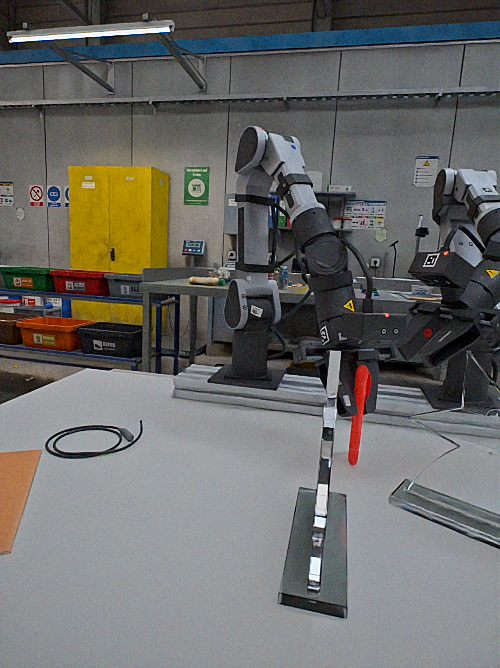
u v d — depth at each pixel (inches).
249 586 13.68
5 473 19.40
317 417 28.98
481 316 21.13
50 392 31.10
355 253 21.63
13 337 107.70
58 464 20.77
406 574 14.60
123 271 184.14
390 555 15.52
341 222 173.82
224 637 11.80
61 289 116.10
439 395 28.86
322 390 29.93
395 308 80.89
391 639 12.02
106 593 13.09
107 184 179.23
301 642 11.77
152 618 12.28
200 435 25.03
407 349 23.14
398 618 12.75
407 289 110.71
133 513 17.19
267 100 175.16
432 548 16.03
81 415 27.09
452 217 31.46
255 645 11.60
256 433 25.76
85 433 24.45
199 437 24.75
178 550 15.17
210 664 10.99
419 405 27.76
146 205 176.87
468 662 11.44
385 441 25.61
